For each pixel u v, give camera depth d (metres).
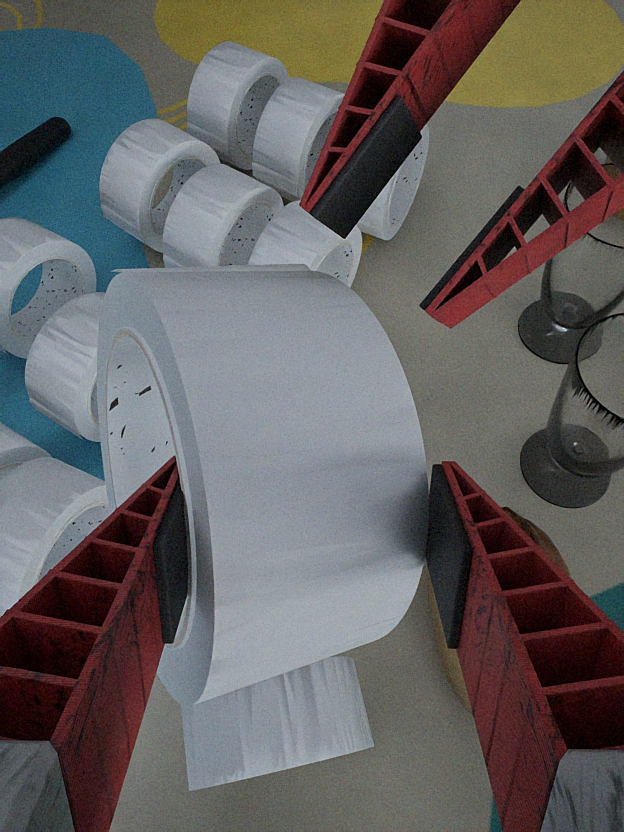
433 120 0.699
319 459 0.123
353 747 0.339
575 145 0.126
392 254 0.610
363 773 0.407
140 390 0.187
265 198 0.533
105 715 0.086
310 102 0.555
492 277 0.132
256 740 0.323
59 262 0.549
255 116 0.670
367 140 0.140
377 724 0.421
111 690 0.088
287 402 0.123
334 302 0.145
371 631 0.149
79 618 0.101
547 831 0.071
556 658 0.091
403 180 0.616
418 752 0.412
